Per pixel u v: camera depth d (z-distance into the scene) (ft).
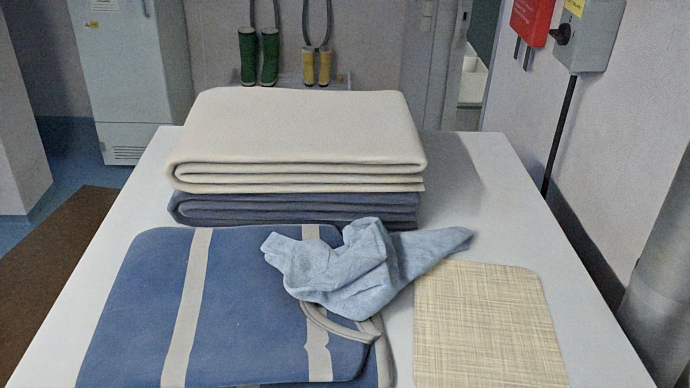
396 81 12.471
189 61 11.899
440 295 2.421
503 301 2.403
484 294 2.437
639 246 2.928
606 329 2.290
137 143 10.803
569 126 3.785
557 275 2.571
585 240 3.531
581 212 3.591
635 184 2.974
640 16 2.950
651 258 2.196
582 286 2.512
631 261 3.002
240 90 3.198
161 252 2.485
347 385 1.980
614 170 3.191
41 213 9.808
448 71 8.738
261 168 2.574
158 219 2.835
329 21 11.525
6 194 9.181
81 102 12.545
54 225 7.129
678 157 2.617
